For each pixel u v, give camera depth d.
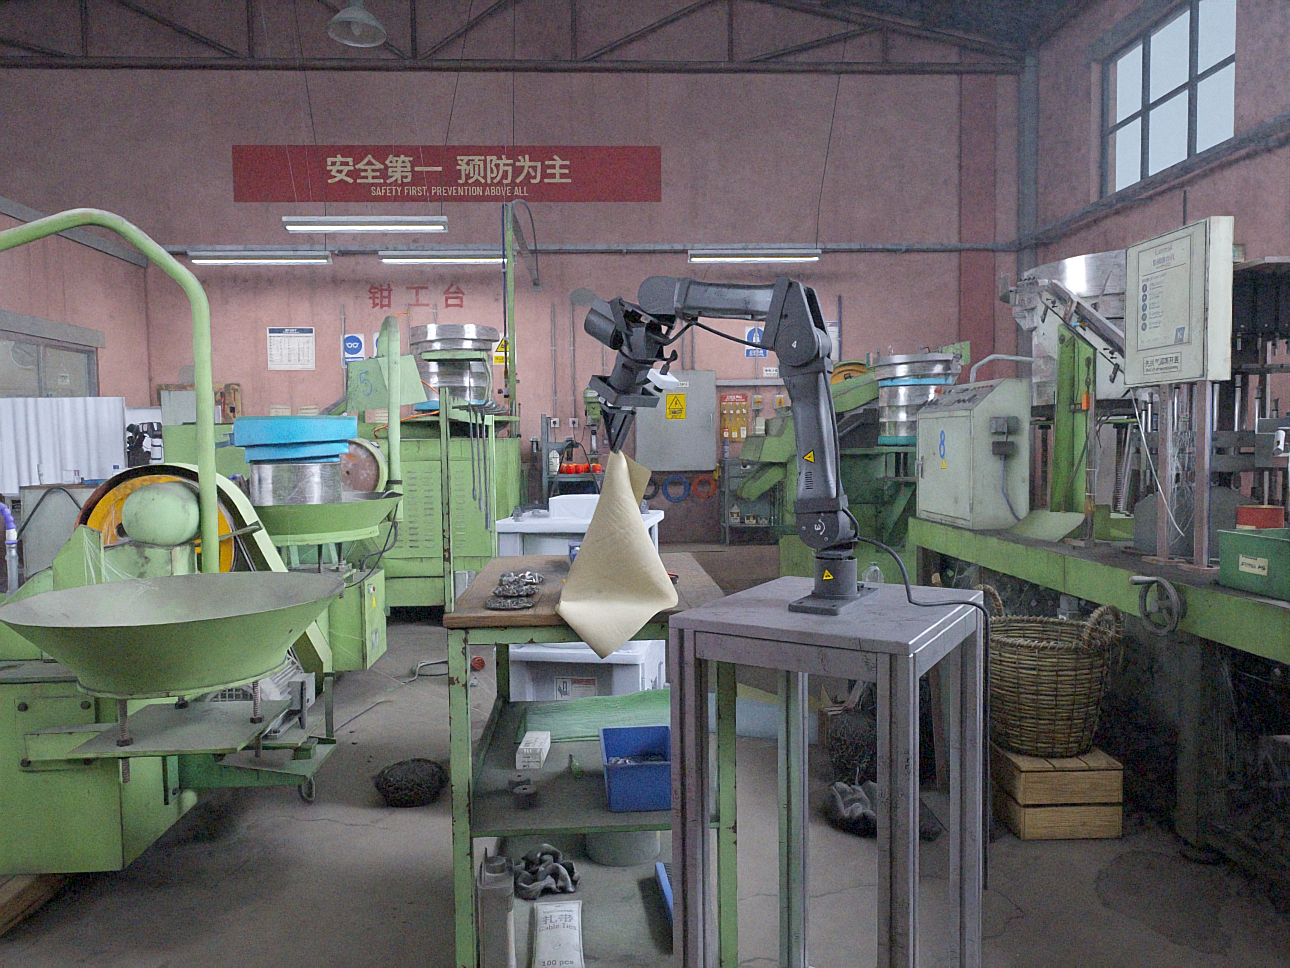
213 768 2.342
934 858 2.251
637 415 8.809
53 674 2.071
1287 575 1.926
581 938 1.649
